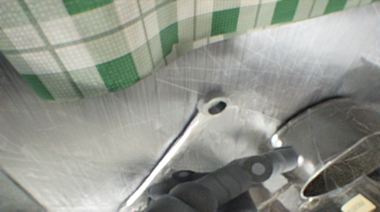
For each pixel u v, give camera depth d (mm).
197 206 126
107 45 110
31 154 182
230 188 134
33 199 220
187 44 151
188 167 276
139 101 183
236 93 216
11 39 105
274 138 290
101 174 229
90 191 241
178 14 133
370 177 549
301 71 226
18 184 200
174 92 189
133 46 117
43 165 194
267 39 184
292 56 208
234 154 293
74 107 166
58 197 230
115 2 102
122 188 258
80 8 98
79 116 173
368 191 540
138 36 117
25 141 171
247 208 140
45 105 157
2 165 179
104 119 183
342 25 203
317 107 272
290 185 294
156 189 167
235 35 164
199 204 127
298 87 243
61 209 246
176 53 148
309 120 268
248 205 141
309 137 263
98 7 100
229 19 152
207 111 205
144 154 230
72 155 197
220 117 232
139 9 111
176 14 132
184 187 130
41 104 156
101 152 207
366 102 322
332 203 718
